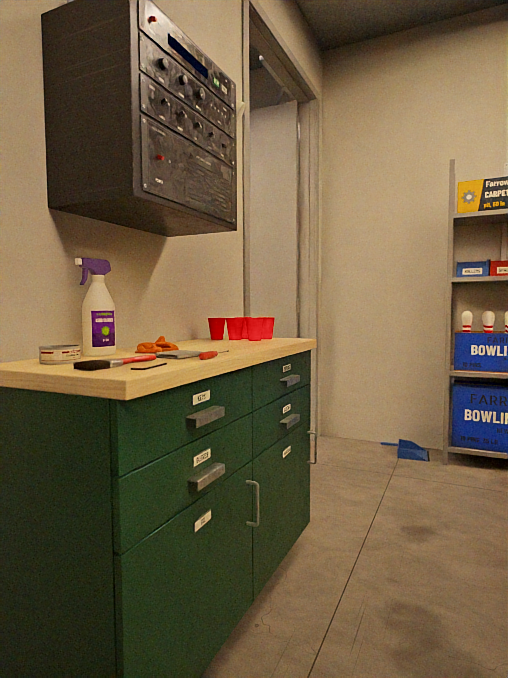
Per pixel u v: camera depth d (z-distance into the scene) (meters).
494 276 2.673
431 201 3.101
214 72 1.360
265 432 1.437
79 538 0.870
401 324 3.239
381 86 3.197
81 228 1.281
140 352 1.258
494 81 2.895
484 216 2.710
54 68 1.131
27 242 1.123
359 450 3.162
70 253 1.247
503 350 2.700
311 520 2.122
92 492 0.847
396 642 1.346
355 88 3.276
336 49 3.318
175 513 0.986
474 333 2.763
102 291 1.208
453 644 1.337
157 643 0.937
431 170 3.089
